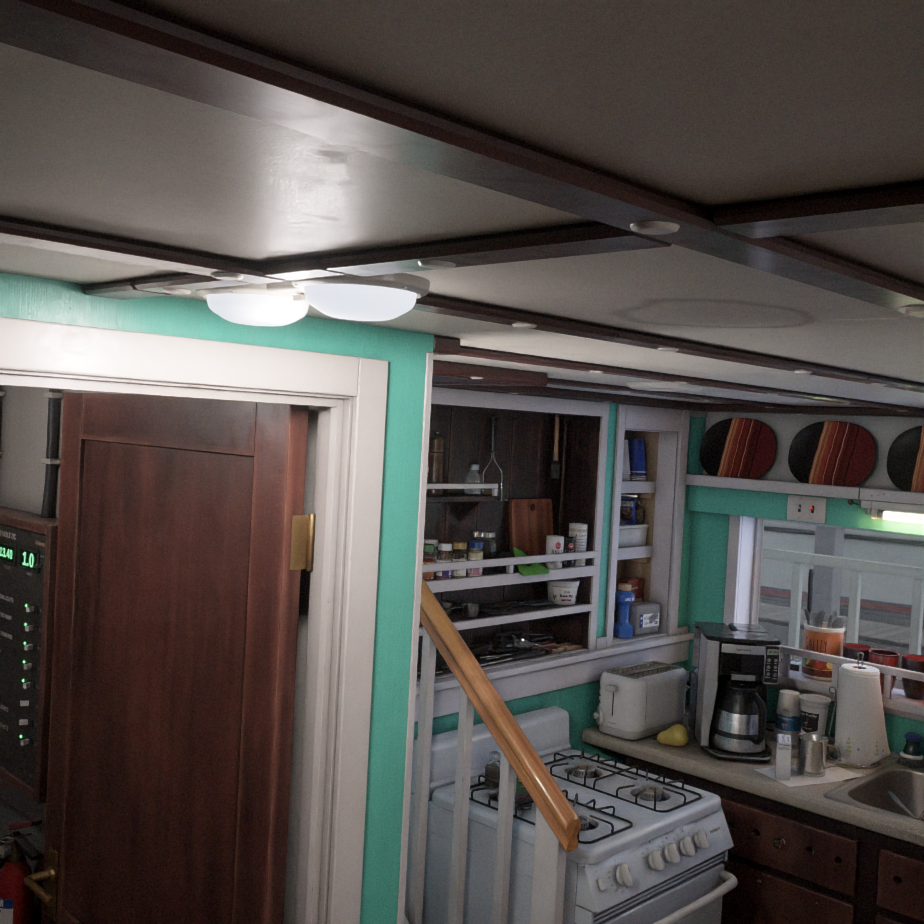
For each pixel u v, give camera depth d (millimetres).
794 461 3515
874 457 3326
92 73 422
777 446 3595
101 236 805
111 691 1824
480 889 2591
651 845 2548
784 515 3476
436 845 2701
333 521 1419
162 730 1691
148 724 1725
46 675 2081
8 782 2187
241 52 372
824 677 3384
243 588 1526
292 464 1443
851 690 3128
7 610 2224
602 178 527
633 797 2760
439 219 680
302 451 1453
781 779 2958
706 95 409
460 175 509
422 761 2620
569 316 1197
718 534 3692
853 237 667
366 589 1437
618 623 3556
